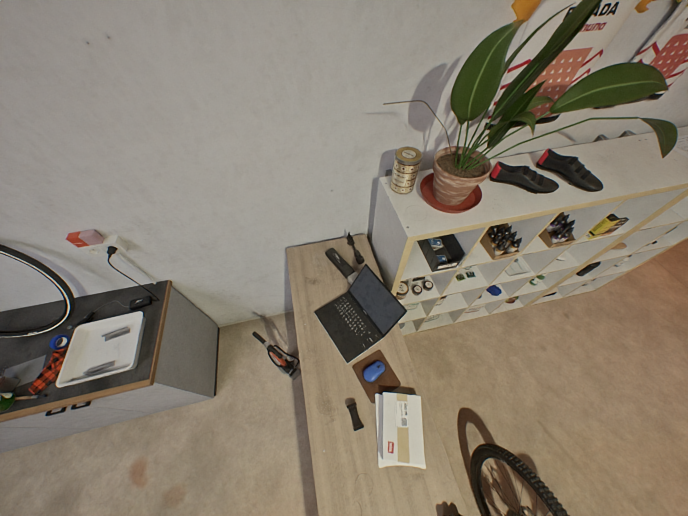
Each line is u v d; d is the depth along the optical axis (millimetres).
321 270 1501
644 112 1446
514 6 877
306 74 927
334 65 924
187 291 1830
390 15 848
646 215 1413
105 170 1040
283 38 833
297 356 2192
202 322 2031
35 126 877
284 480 1736
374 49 913
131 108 893
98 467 1795
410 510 920
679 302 2431
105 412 1613
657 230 1695
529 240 1336
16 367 1375
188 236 1417
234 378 2101
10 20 687
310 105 1014
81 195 1101
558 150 1360
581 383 2049
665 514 1630
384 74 985
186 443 1861
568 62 1058
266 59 867
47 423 1519
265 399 2011
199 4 734
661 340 2233
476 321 2348
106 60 785
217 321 2300
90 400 1308
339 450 1019
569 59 1049
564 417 1921
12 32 704
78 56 765
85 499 1703
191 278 1721
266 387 2059
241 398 2018
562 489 1696
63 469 1793
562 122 1369
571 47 1013
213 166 1126
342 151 1208
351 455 1010
